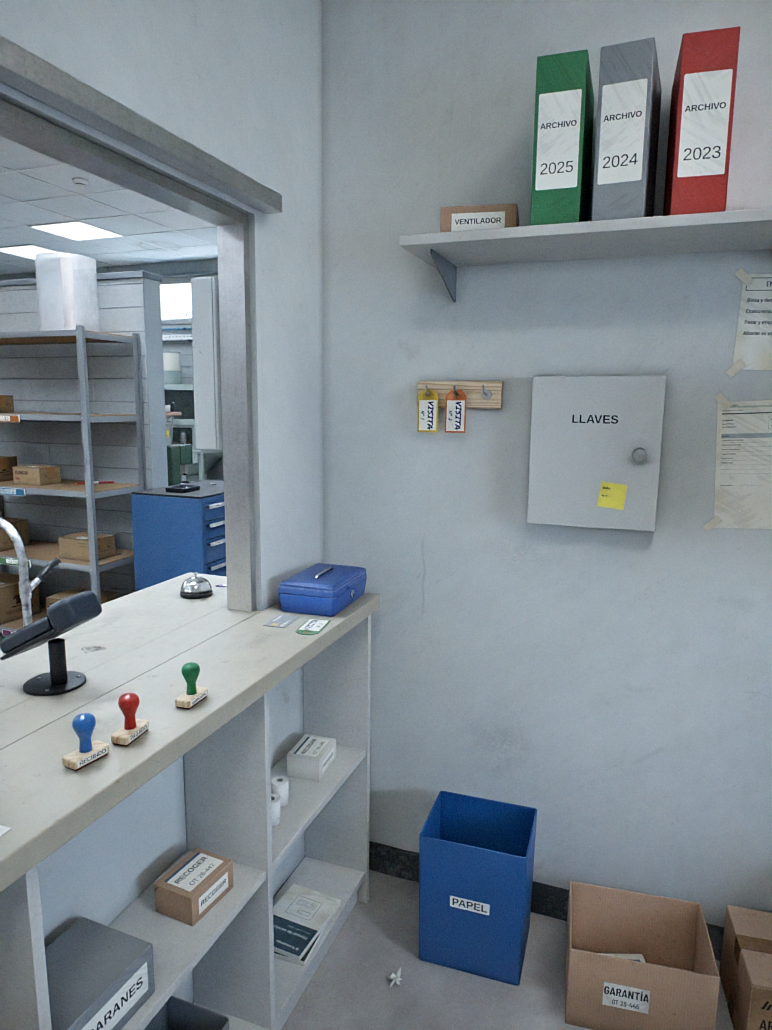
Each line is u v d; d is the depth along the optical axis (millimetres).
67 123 1055
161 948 1208
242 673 1311
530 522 1717
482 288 1750
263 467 1672
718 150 1309
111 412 4012
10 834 817
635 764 1796
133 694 1046
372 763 2073
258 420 1636
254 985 1470
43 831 826
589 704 1815
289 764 1762
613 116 1359
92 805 899
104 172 1206
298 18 1680
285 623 1604
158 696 1205
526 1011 1640
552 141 1407
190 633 1533
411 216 1785
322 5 1783
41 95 983
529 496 1708
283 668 1372
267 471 1691
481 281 1748
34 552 3994
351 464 1949
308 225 1801
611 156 1371
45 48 1008
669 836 1793
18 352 4189
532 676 1858
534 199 1435
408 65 1730
